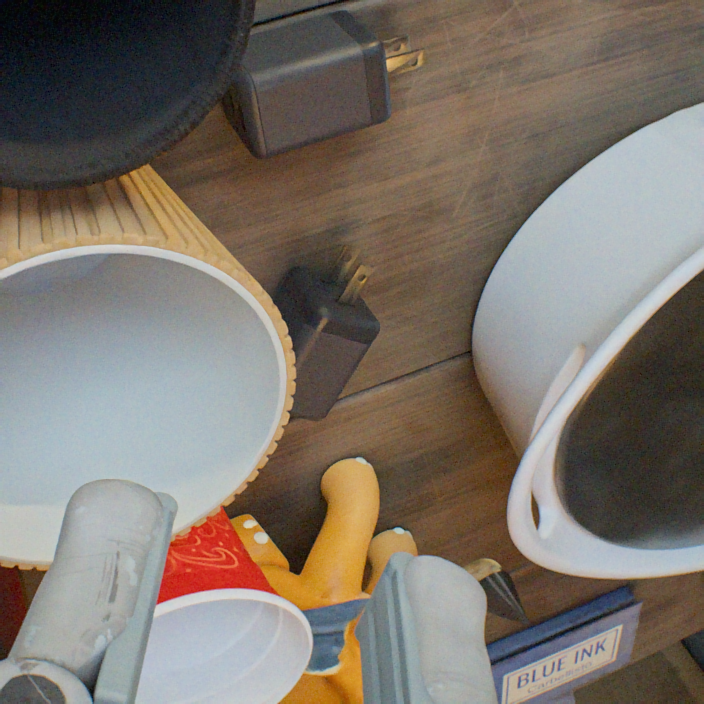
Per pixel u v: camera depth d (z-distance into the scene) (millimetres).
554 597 581
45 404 311
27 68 249
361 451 452
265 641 351
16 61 252
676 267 331
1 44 260
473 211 399
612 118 397
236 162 351
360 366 424
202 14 216
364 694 127
